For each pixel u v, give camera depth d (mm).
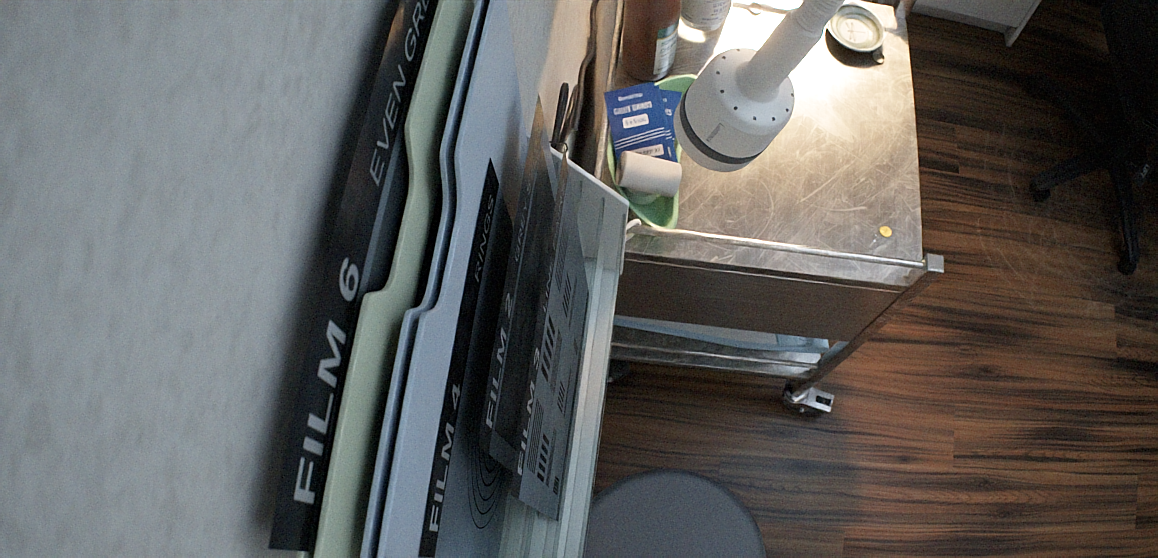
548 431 476
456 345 344
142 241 154
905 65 1182
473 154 335
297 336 248
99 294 140
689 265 1097
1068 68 2185
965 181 2045
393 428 280
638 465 1810
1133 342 1875
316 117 242
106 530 144
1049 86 2040
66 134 122
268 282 222
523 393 458
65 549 128
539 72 729
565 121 830
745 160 609
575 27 1000
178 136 163
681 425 1839
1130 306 1912
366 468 282
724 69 565
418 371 285
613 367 1788
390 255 303
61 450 128
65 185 125
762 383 1869
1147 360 1855
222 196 188
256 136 202
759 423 1837
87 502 137
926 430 1819
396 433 285
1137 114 1511
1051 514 1729
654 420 1844
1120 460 1764
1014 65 2182
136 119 145
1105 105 2140
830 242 1081
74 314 132
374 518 265
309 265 252
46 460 123
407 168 311
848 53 1189
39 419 121
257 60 195
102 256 140
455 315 338
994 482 1767
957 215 2010
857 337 1290
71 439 132
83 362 136
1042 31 2233
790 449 1814
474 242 357
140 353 157
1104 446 1781
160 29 148
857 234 1084
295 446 225
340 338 257
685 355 1607
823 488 1781
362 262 271
